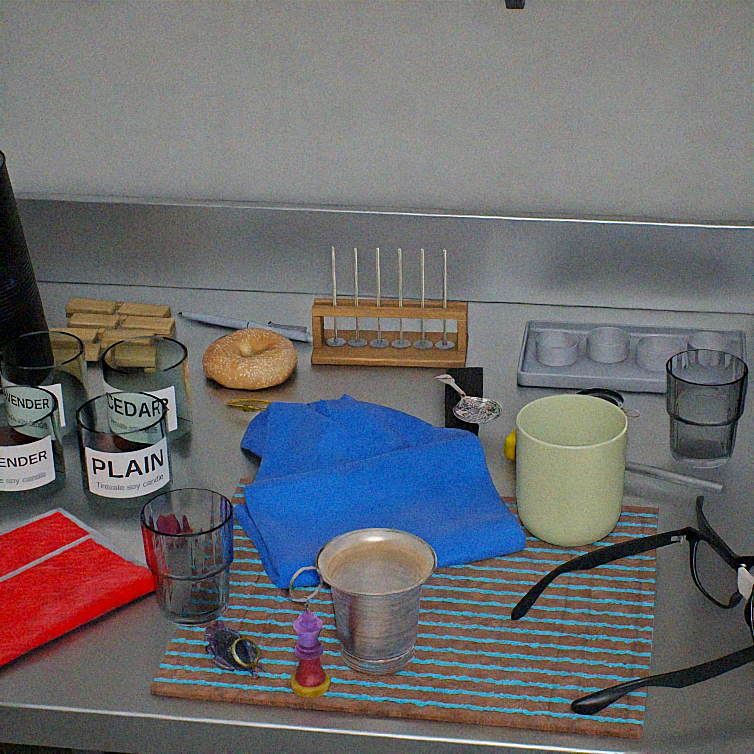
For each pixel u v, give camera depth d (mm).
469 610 1335
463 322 1678
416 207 1788
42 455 1470
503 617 1326
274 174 1794
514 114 1730
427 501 1449
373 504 1445
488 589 1358
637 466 1491
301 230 1797
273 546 1381
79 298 1801
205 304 1811
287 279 1824
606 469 1367
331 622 1325
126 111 1788
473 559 1382
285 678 1268
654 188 1742
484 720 1223
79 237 1837
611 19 1675
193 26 1738
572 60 1698
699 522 1390
